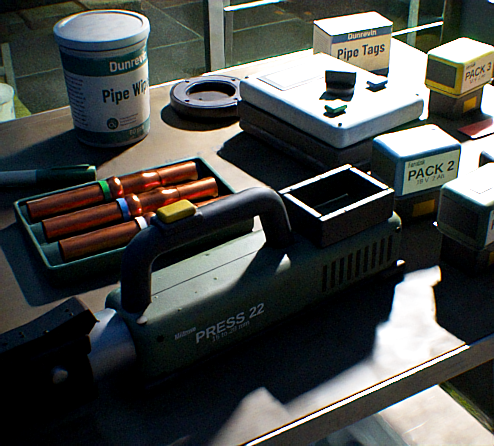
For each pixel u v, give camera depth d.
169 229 0.587
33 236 0.761
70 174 0.875
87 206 0.815
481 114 1.013
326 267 0.673
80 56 0.888
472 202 0.697
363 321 0.687
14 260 0.768
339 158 0.851
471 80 0.976
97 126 0.933
